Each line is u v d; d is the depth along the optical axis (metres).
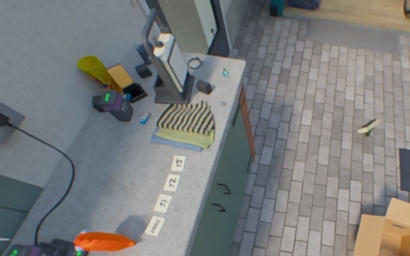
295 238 1.437
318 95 1.905
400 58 2.128
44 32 0.606
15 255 0.491
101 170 0.697
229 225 1.211
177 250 0.617
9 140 0.570
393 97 1.935
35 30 0.585
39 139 0.590
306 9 2.315
